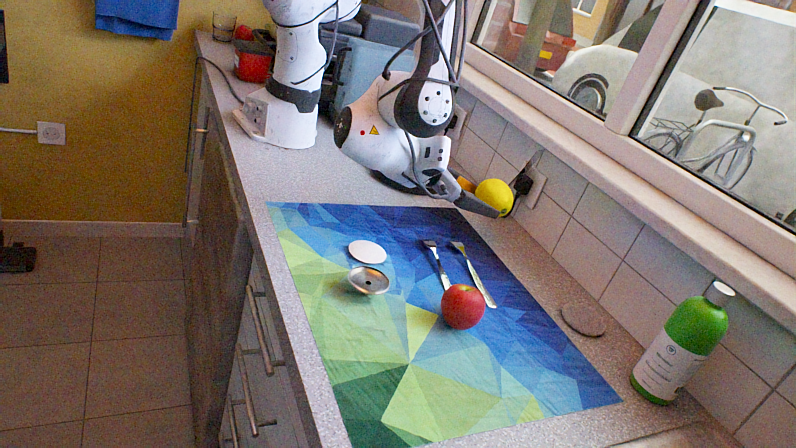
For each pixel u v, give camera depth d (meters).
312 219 0.950
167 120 1.963
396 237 0.980
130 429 1.446
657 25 0.996
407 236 0.996
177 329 1.802
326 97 1.439
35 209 1.951
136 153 1.985
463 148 1.409
